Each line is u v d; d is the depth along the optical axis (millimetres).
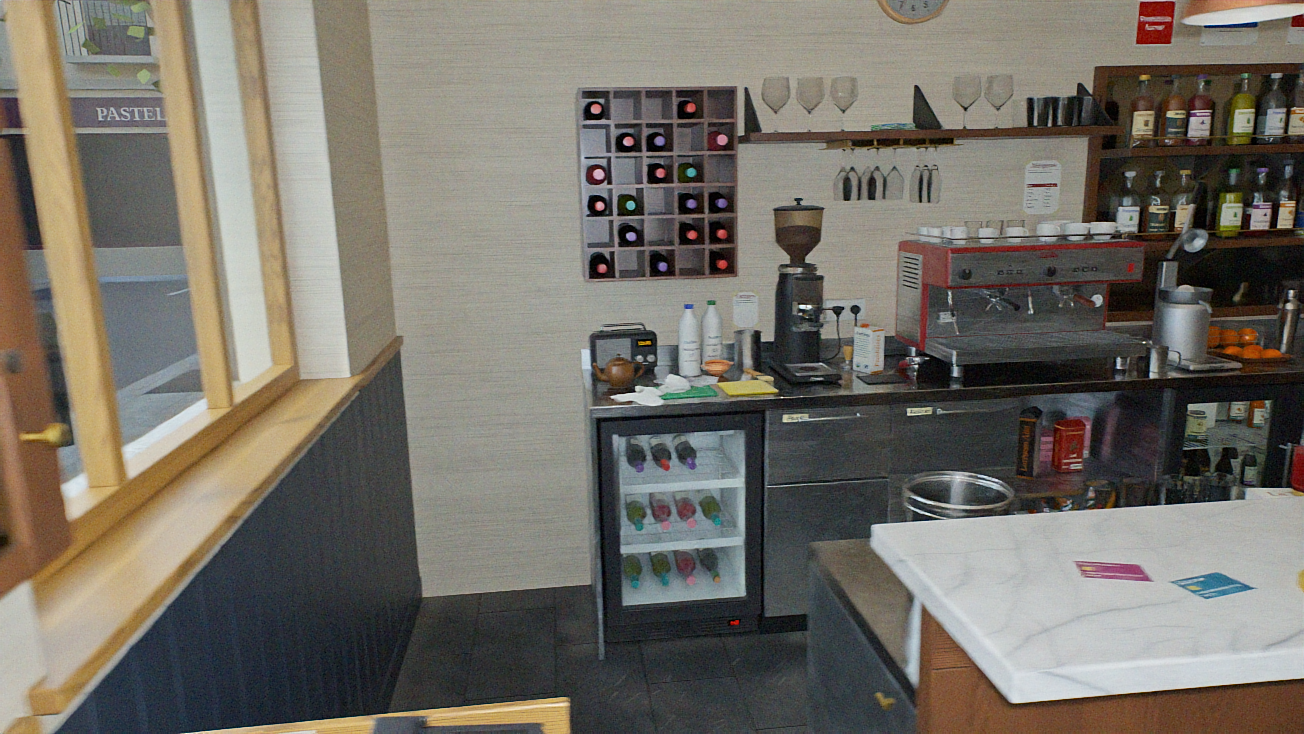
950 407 3081
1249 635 1048
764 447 3063
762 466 3106
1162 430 3226
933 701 1252
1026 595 1155
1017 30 3446
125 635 1139
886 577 1666
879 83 3420
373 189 3069
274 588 1800
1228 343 3604
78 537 1356
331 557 2241
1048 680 984
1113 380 3118
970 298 3306
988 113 3498
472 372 3451
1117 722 1312
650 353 3401
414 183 3280
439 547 3579
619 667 3060
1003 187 3568
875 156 3476
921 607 1273
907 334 3441
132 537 1416
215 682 1478
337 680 2248
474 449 3515
